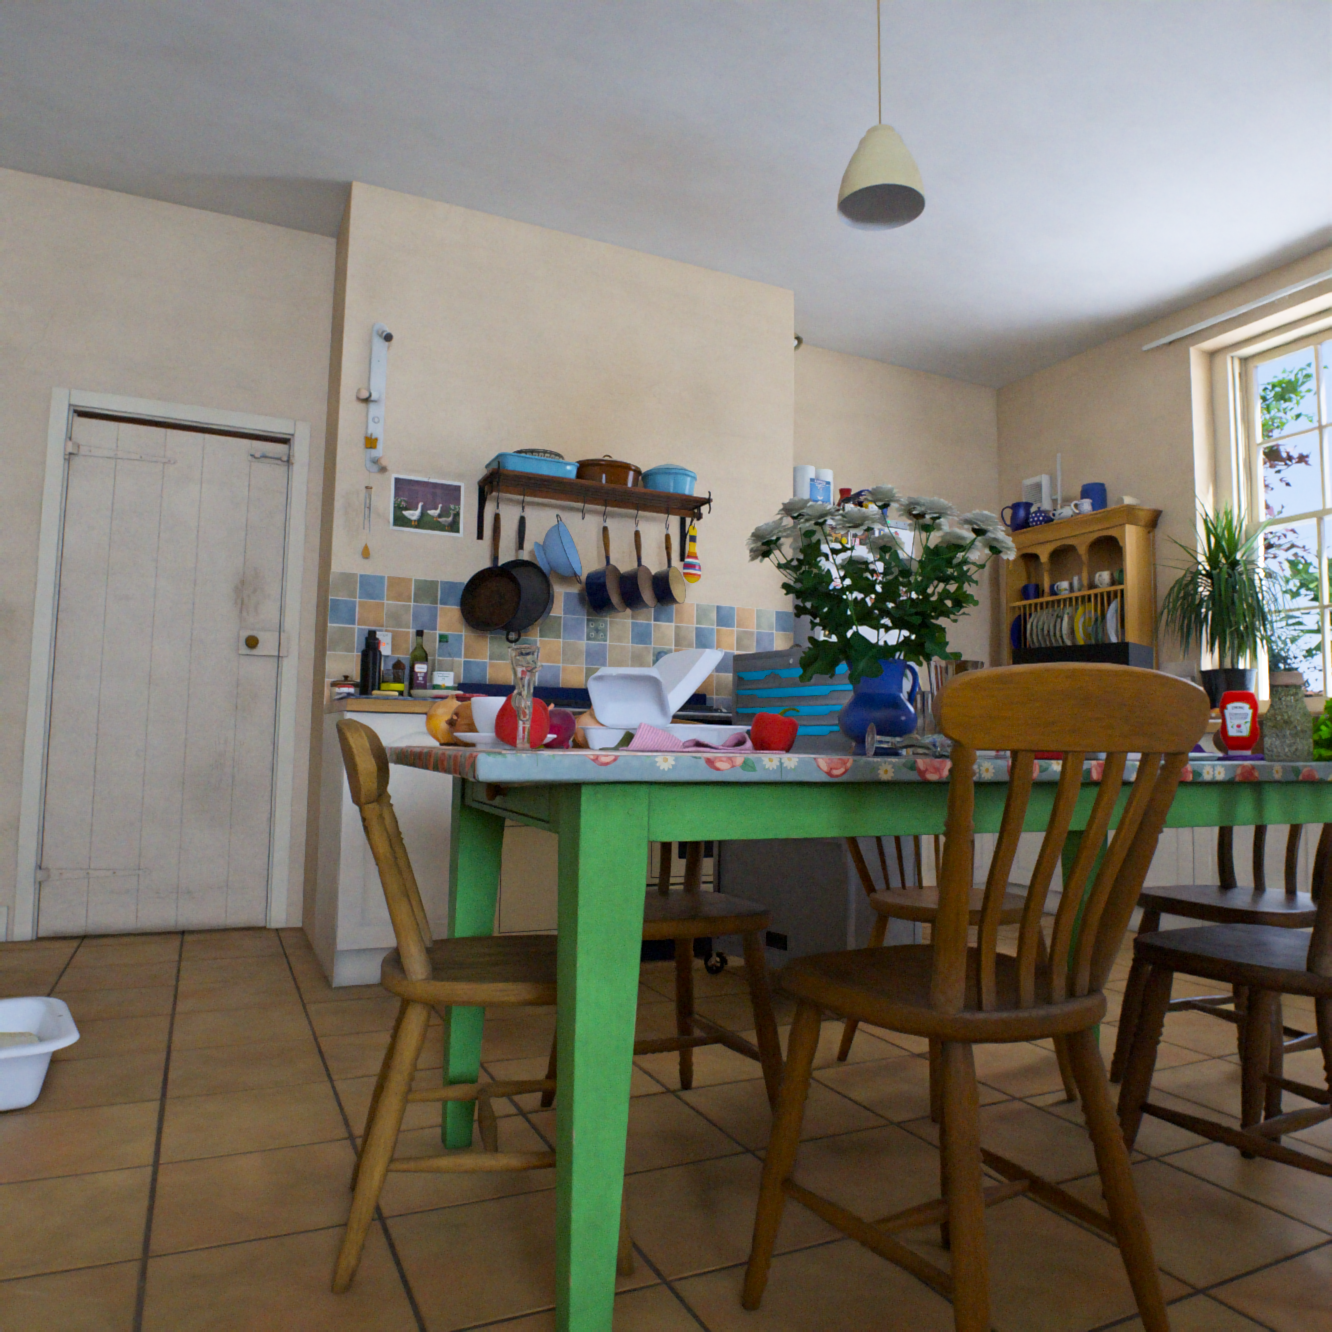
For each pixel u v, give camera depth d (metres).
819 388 5.210
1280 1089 1.883
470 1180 1.675
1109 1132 1.157
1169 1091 2.163
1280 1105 1.880
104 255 3.763
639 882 1.173
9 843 3.501
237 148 3.512
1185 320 4.630
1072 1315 1.287
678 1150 1.821
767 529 1.737
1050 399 5.387
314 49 2.992
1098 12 2.769
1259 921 1.951
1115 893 1.194
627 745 1.626
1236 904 2.093
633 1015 1.158
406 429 3.746
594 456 4.080
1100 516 4.737
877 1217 1.566
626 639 4.079
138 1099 2.000
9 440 3.585
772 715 1.609
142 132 3.414
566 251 4.088
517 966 1.528
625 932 1.161
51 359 3.662
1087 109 3.205
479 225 3.929
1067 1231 1.520
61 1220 1.482
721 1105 2.057
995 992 1.103
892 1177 1.716
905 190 2.406
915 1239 1.494
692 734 1.799
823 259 4.274
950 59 2.989
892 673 1.788
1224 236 3.974
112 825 3.650
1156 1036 1.615
